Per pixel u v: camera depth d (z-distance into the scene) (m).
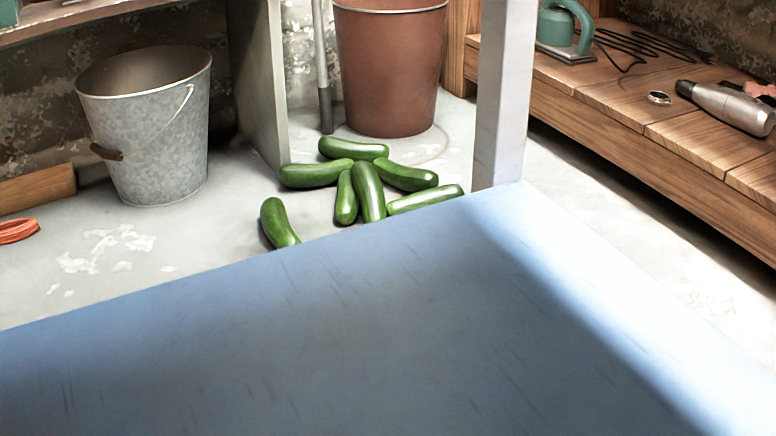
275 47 1.098
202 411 0.482
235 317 0.578
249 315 0.581
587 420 0.474
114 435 0.454
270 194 1.213
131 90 1.241
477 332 0.563
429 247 0.671
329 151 1.291
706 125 1.104
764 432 0.445
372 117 1.374
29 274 0.993
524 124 0.751
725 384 0.495
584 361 0.529
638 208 1.174
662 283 0.983
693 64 1.412
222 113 1.442
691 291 0.964
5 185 1.181
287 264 0.646
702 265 1.021
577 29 1.570
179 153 1.130
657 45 1.515
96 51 1.214
